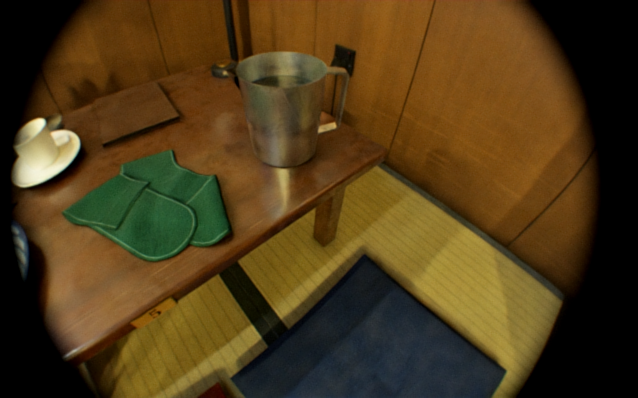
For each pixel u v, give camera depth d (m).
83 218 0.344
